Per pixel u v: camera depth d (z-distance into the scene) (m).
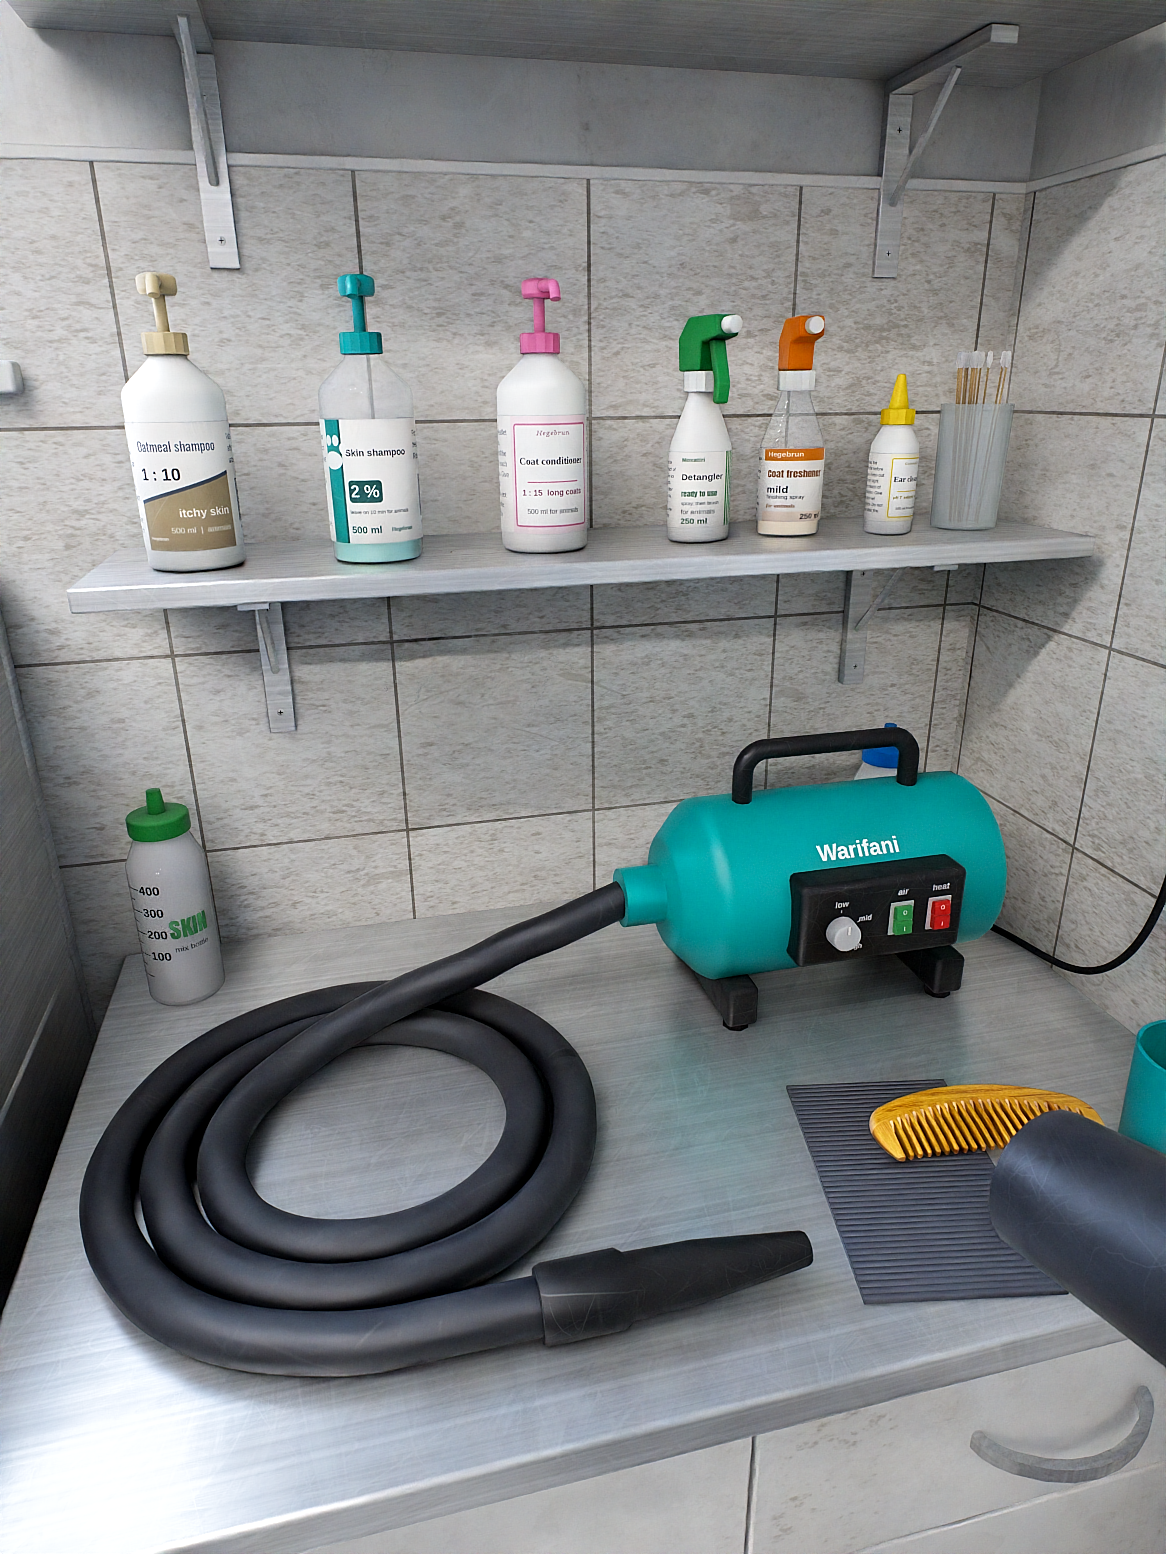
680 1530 0.614
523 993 0.934
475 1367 0.578
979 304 0.989
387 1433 0.542
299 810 1.005
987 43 0.766
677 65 0.850
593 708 1.042
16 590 0.873
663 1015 0.899
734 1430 0.561
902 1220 0.672
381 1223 0.637
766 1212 0.684
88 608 0.706
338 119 0.812
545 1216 0.652
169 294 0.716
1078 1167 0.440
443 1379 0.572
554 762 1.053
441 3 0.707
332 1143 0.751
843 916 0.821
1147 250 0.829
